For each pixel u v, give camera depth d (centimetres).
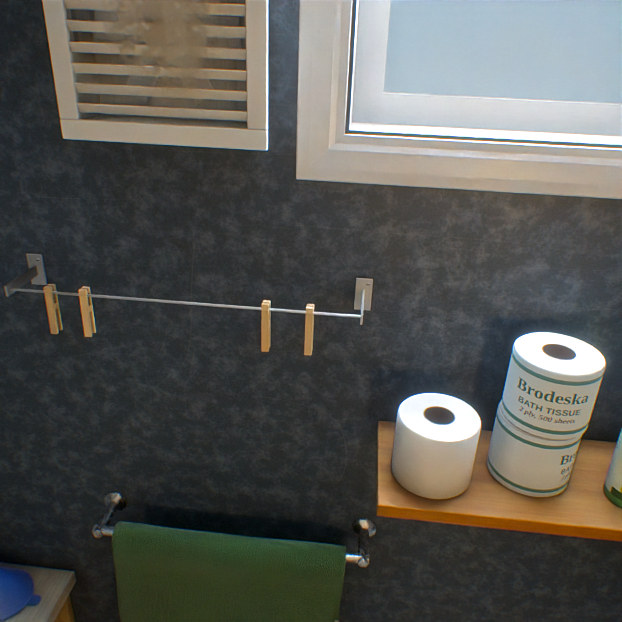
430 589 111.1
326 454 99.6
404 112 80.3
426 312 86.1
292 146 77.7
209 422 99.2
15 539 117.3
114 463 105.6
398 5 75.4
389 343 89.0
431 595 111.8
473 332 86.7
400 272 83.8
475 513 77.6
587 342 85.5
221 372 94.6
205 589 104.0
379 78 78.7
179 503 108.2
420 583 110.7
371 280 84.5
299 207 81.2
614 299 82.2
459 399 92.1
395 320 87.2
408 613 114.7
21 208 85.7
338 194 79.8
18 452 106.9
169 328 92.0
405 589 111.8
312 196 80.3
